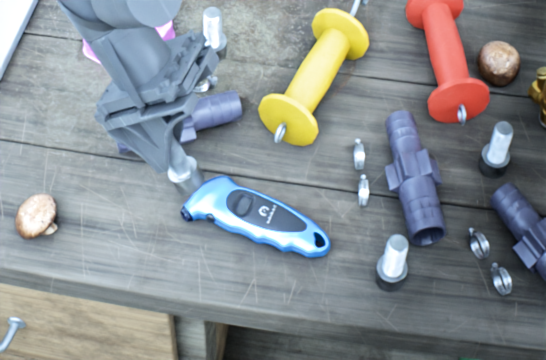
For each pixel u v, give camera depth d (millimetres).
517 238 970
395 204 1034
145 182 1079
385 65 1147
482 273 975
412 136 1038
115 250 1030
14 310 1121
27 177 1094
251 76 1154
